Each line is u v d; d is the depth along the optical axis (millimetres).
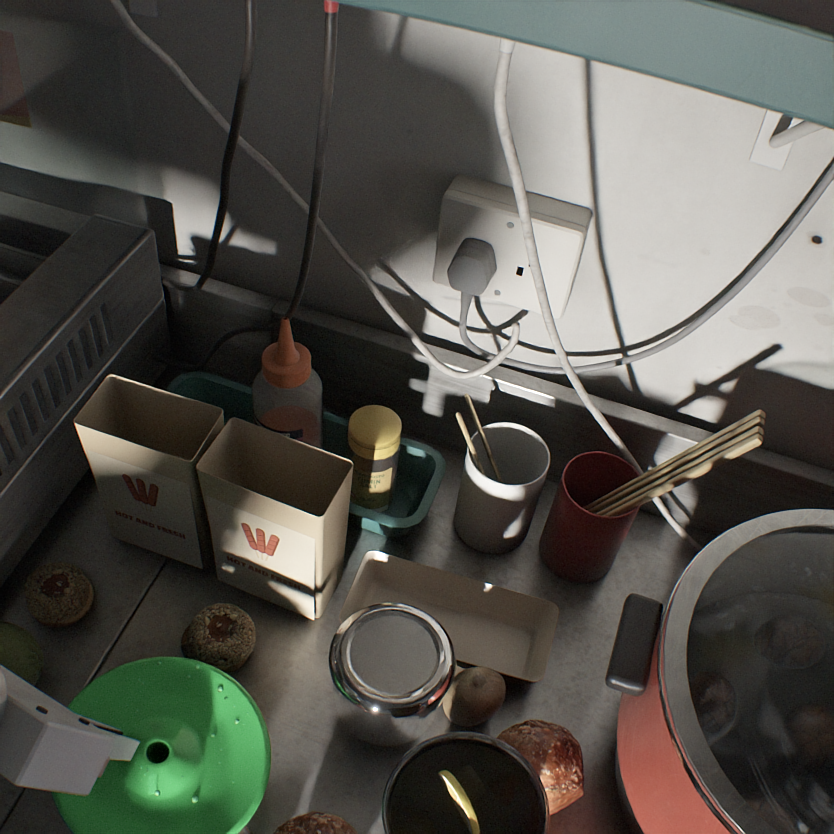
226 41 658
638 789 546
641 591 765
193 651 666
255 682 680
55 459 723
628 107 589
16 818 586
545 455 739
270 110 691
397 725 595
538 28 219
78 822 529
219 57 670
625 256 675
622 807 610
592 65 577
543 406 774
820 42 196
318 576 668
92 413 667
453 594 737
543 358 776
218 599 726
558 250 651
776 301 654
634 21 209
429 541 784
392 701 580
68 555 740
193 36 664
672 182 617
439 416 829
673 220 638
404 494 815
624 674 539
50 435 705
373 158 691
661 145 600
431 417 834
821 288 632
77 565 734
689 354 718
